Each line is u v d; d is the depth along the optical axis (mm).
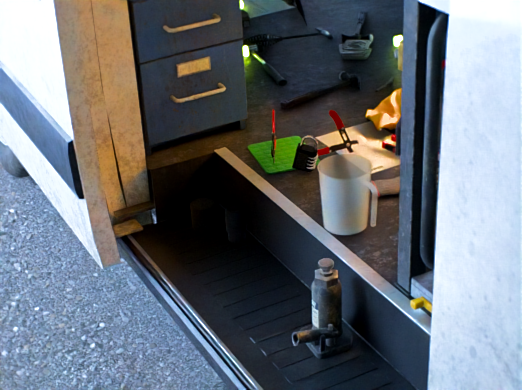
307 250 2242
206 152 2564
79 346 2837
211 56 2501
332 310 2061
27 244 3326
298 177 2417
